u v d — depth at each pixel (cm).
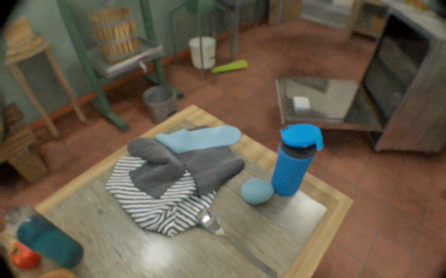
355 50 304.1
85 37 183.5
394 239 121.5
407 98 126.5
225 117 197.9
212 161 57.8
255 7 340.0
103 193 54.1
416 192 143.4
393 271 108.9
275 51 292.9
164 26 239.7
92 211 50.6
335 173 155.8
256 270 42.5
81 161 162.0
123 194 52.1
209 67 259.2
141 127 188.4
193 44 256.4
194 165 56.1
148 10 174.4
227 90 227.6
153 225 45.7
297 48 301.2
